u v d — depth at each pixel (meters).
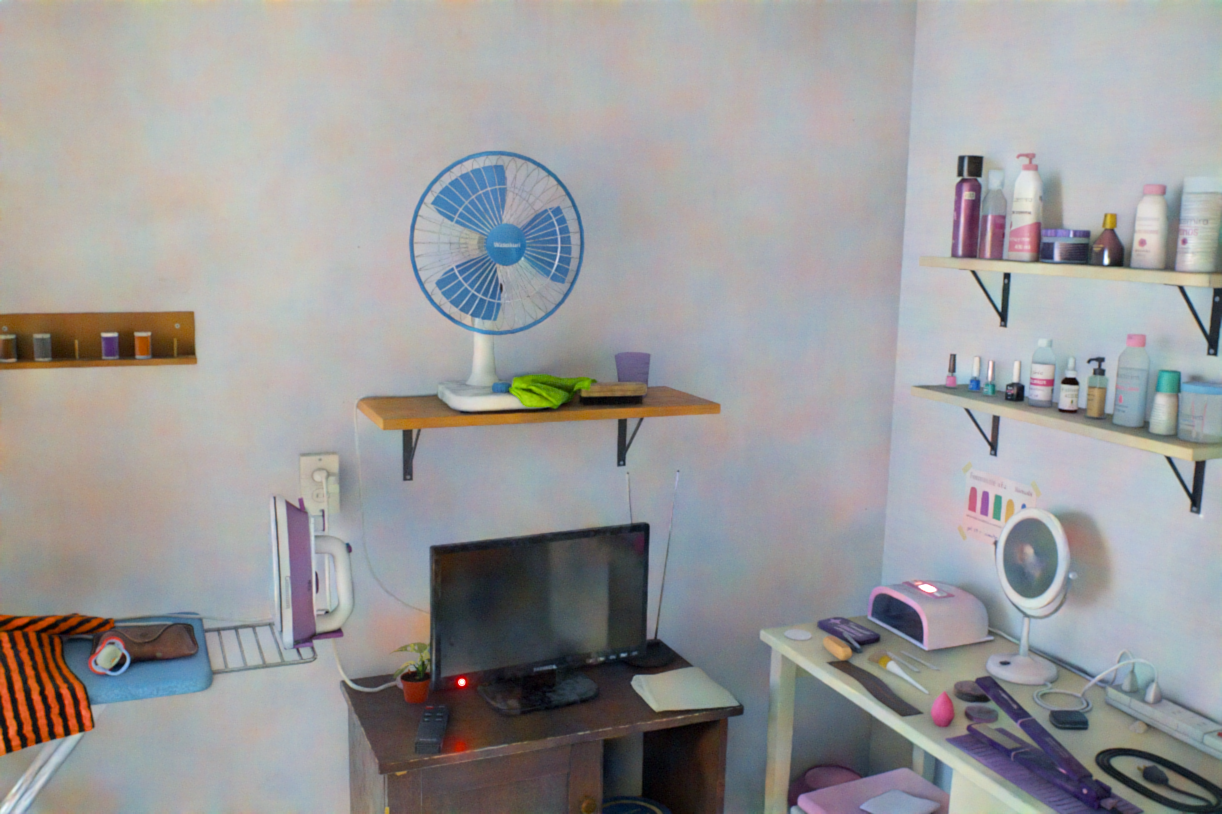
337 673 2.242
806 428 2.581
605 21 2.243
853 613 2.719
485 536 2.318
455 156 2.170
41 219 1.910
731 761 2.648
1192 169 1.879
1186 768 1.737
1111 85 2.028
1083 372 2.122
